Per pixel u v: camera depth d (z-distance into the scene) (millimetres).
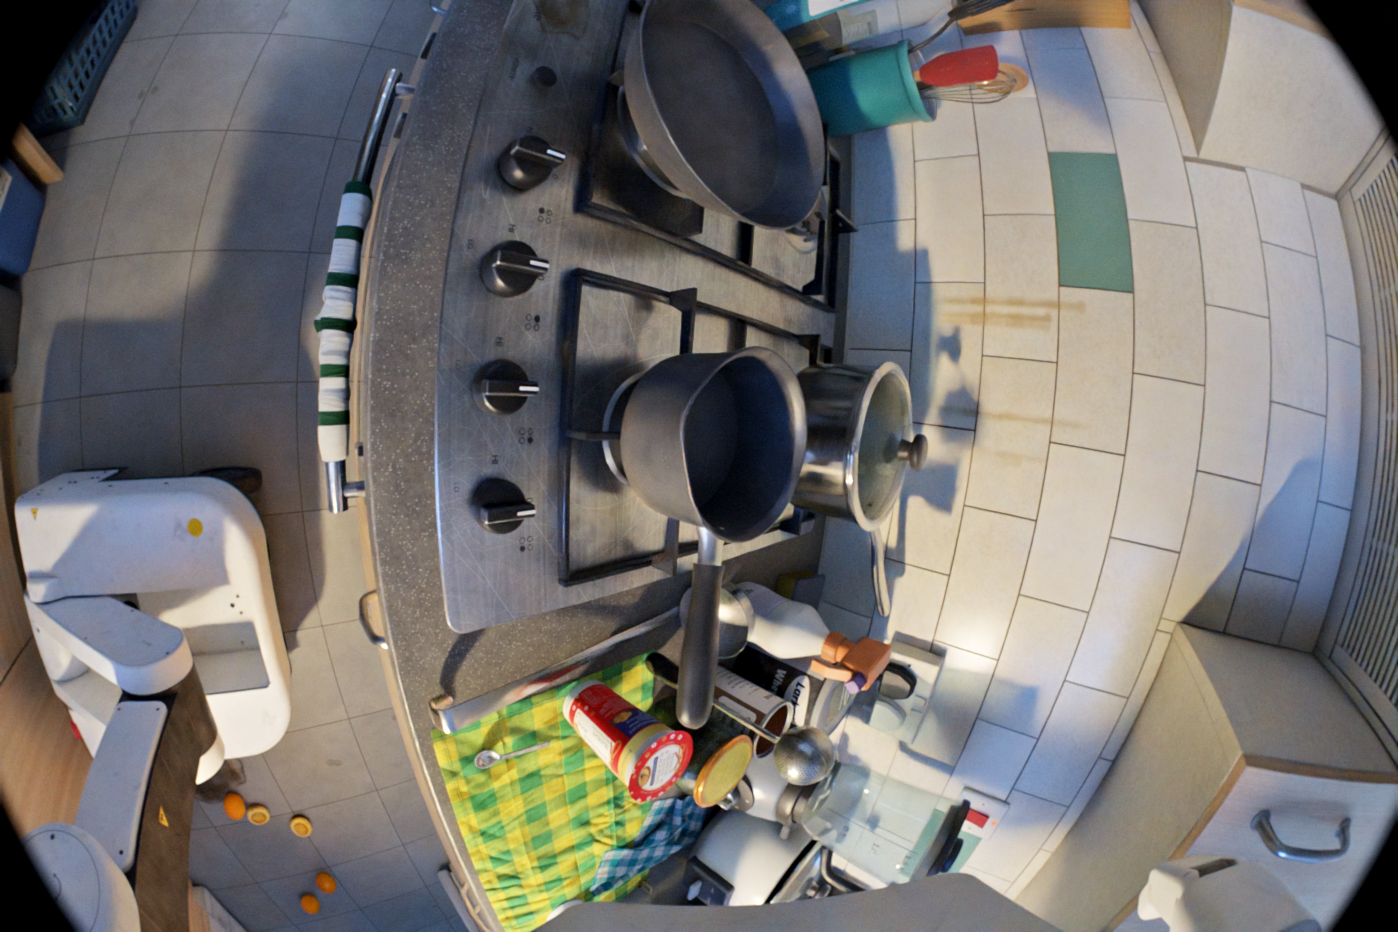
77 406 292
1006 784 480
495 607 301
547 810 365
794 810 464
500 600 303
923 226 528
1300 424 199
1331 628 140
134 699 197
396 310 220
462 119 210
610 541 372
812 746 295
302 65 475
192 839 430
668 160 261
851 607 663
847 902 56
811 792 462
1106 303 377
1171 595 341
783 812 462
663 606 443
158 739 183
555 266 287
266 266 617
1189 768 185
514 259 236
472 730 298
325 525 841
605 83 261
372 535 235
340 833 840
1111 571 400
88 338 288
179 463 540
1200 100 164
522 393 260
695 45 270
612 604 392
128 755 132
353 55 559
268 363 678
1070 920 226
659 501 309
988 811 486
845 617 672
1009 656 494
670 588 446
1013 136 407
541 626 339
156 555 343
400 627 252
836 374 429
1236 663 220
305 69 487
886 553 620
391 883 954
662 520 414
